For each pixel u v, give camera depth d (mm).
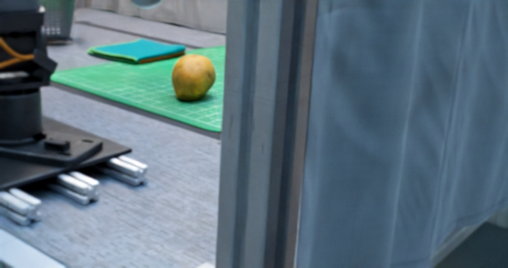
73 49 1402
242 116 391
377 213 443
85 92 1068
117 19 1853
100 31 1643
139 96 1057
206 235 608
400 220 541
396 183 444
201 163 789
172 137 876
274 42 361
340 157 421
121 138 859
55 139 703
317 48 349
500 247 1648
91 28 1677
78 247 570
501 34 604
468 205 655
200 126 923
